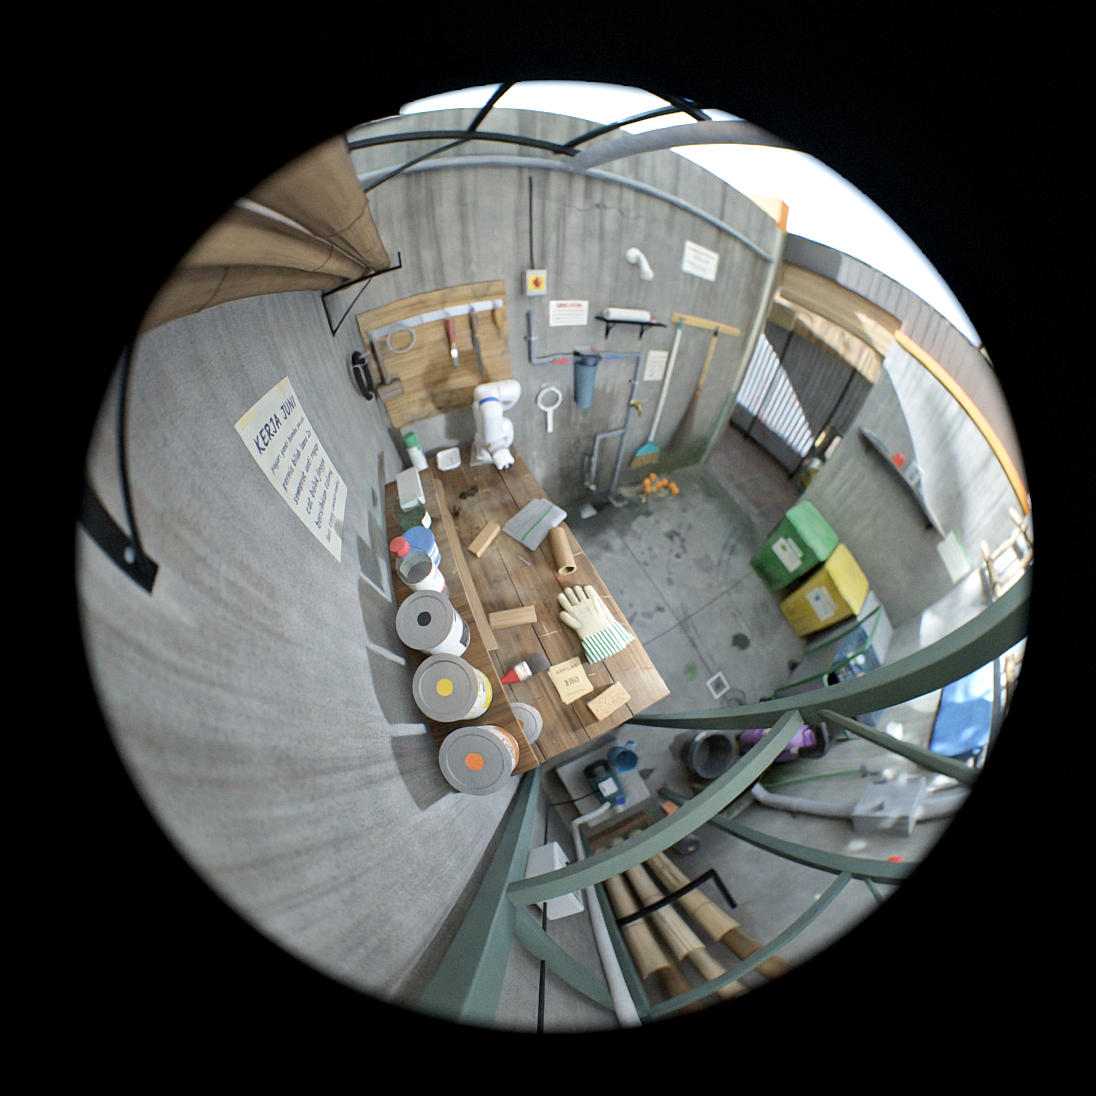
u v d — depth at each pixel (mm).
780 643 1544
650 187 345
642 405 1646
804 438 2128
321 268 134
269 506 205
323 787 127
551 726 668
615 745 1182
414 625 427
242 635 124
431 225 402
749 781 221
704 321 1155
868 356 1376
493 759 321
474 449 1271
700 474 2474
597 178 330
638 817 978
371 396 683
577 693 717
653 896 395
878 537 1001
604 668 758
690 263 785
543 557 958
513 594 882
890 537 897
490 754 325
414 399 1010
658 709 1378
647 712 1372
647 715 972
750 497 2342
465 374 1031
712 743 1186
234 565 134
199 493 91
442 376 988
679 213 494
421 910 86
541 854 360
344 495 449
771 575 1707
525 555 961
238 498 149
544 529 991
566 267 750
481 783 299
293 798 87
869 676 163
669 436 2031
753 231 506
